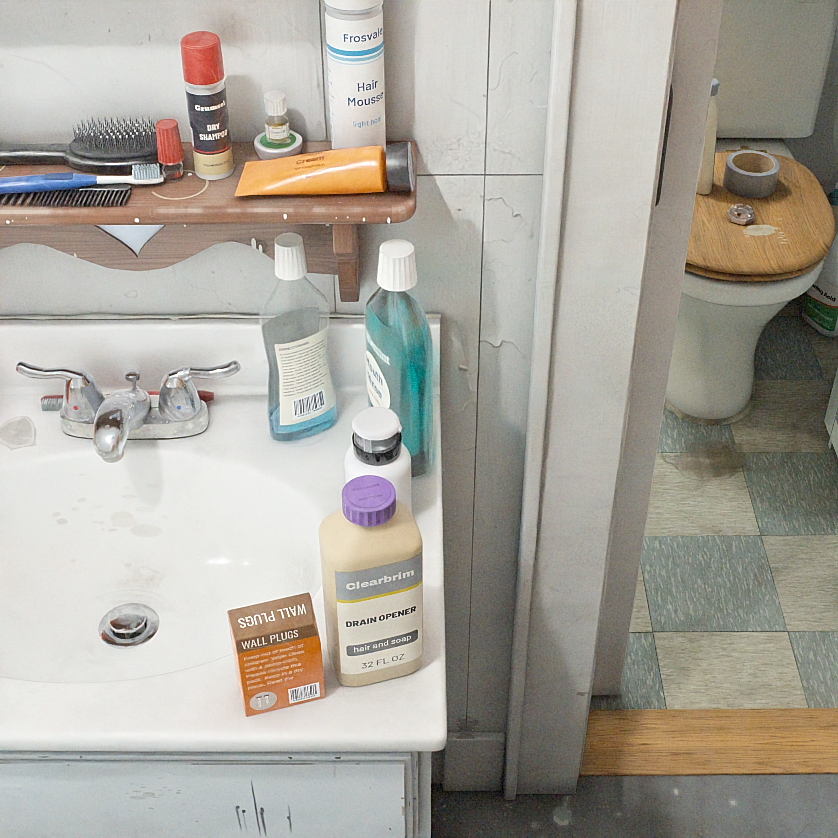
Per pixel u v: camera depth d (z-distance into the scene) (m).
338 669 1.125
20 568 1.376
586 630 1.715
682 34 1.368
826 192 3.019
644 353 1.640
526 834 1.904
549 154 1.253
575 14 1.164
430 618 1.196
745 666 2.141
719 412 2.601
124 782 1.160
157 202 1.183
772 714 2.061
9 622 1.350
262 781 1.158
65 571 1.392
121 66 1.227
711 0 1.344
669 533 2.378
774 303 2.332
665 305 1.592
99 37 1.208
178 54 1.219
